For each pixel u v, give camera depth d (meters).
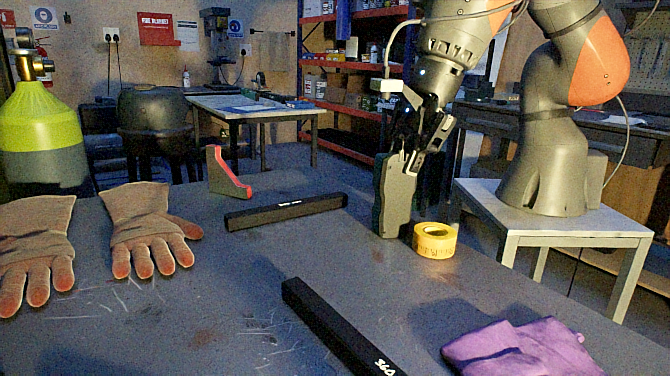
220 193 0.788
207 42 3.926
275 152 4.297
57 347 0.372
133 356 0.366
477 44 0.523
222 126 4.080
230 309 0.439
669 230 2.140
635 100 2.066
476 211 1.069
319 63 4.089
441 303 0.463
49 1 3.137
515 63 2.800
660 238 2.179
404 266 0.542
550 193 0.961
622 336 0.414
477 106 2.192
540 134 0.965
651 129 1.489
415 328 0.419
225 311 0.436
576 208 0.963
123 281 0.484
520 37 2.747
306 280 0.501
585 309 0.459
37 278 0.445
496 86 2.950
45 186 0.879
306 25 4.465
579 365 0.368
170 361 0.362
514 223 0.917
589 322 0.435
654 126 1.489
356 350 0.351
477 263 0.556
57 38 3.243
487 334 0.382
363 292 0.480
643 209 2.237
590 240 0.899
